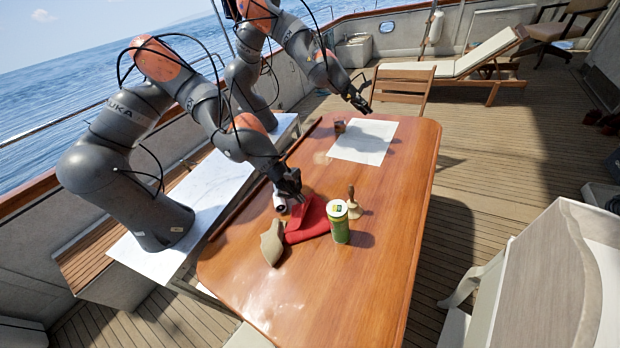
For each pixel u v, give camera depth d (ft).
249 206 3.047
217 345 3.846
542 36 8.405
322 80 2.771
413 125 3.741
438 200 5.204
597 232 1.388
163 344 4.024
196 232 2.756
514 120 6.880
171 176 5.835
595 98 6.897
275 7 2.577
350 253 2.237
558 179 4.975
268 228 2.691
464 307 3.553
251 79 3.790
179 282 2.454
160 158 6.004
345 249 2.281
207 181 3.549
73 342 4.364
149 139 5.652
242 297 2.116
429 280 3.959
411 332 3.450
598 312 0.828
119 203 2.101
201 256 2.573
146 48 1.795
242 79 3.658
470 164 5.862
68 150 1.940
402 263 2.059
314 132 4.226
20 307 4.251
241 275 2.292
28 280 4.254
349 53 13.324
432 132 3.488
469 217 4.723
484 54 7.034
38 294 4.445
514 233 4.274
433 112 8.164
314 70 2.707
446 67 8.277
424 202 2.446
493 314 1.605
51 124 4.236
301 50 2.681
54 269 4.584
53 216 4.396
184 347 3.921
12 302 4.140
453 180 5.571
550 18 9.511
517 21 9.687
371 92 5.548
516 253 1.694
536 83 8.280
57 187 4.354
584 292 0.880
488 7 10.280
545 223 1.455
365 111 3.206
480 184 5.311
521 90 8.116
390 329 1.699
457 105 8.203
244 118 2.083
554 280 1.101
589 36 9.299
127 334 4.284
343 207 2.009
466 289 2.712
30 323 4.244
